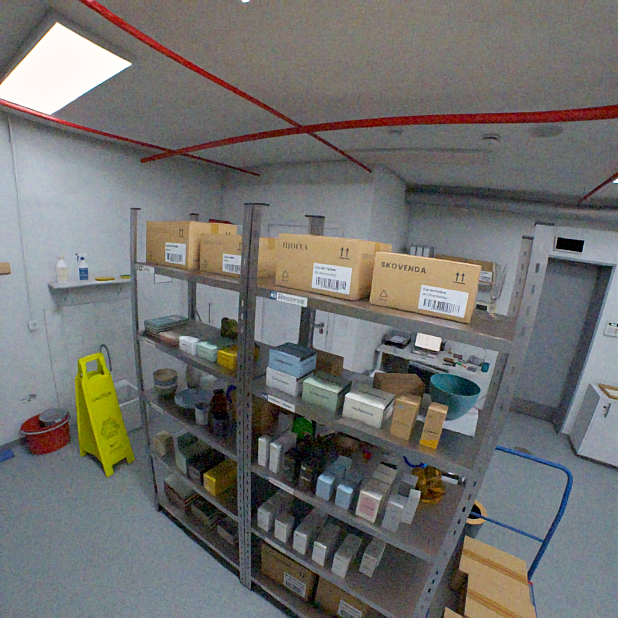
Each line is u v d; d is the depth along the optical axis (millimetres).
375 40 991
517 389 3758
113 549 1605
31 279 2175
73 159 2228
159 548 1667
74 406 2656
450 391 1129
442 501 1122
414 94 1360
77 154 2243
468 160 2151
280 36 1018
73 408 2650
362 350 3329
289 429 1578
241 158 3035
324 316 3227
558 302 3346
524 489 2400
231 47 1101
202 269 1351
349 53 1091
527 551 1813
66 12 944
